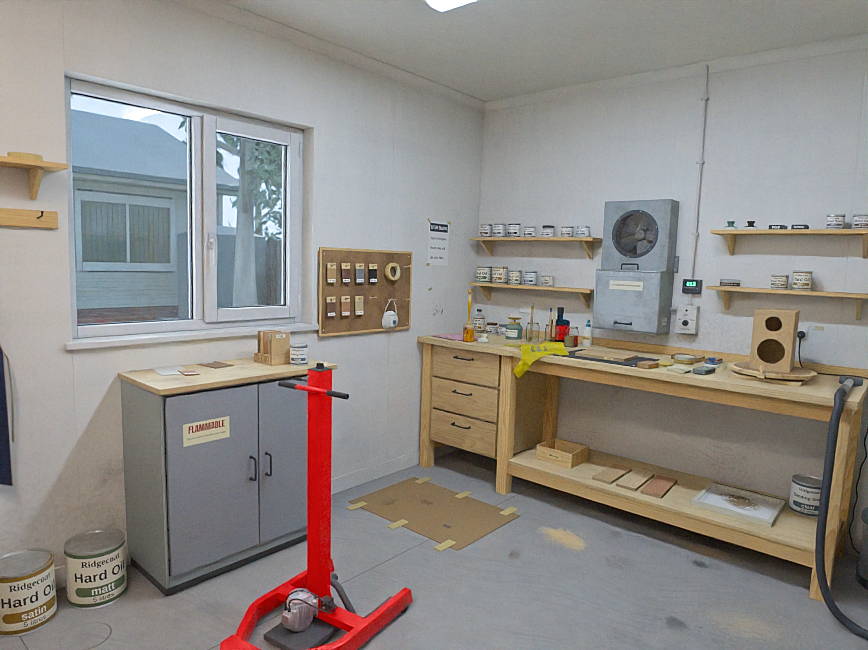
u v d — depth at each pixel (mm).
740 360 3147
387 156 3520
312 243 3172
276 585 2455
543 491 3590
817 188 2871
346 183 3303
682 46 2939
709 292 3248
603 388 3710
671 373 2786
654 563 2740
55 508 2325
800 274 2837
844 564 2759
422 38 2971
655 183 3406
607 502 3093
